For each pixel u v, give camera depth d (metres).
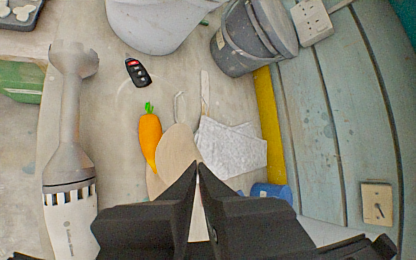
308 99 0.387
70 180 0.135
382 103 0.253
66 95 0.156
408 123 0.214
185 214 0.067
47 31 0.245
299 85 0.408
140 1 0.140
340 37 0.314
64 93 0.156
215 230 0.059
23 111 0.621
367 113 0.277
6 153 0.546
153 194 0.217
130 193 0.217
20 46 0.212
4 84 0.404
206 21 0.396
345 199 0.306
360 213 0.275
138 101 0.251
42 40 0.239
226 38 0.318
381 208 0.233
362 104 0.284
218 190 0.072
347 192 0.302
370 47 0.265
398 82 0.227
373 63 0.264
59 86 0.181
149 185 0.226
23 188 0.570
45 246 0.138
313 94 0.375
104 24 0.232
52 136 0.168
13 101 0.594
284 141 0.446
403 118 0.222
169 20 0.192
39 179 0.151
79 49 0.156
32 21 0.203
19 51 0.211
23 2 0.209
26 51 0.219
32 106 0.651
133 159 0.230
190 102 0.325
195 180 0.102
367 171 0.273
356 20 0.283
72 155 0.146
